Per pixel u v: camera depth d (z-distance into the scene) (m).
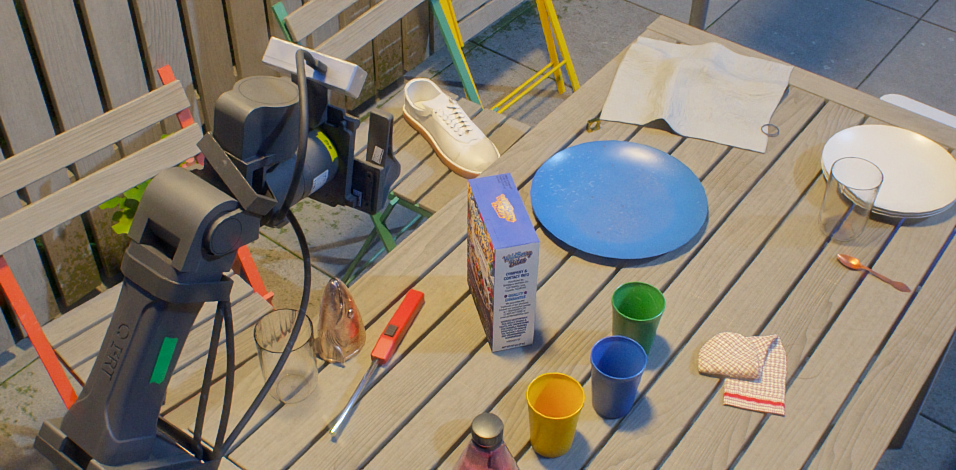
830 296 1.630
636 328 1.479
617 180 1.810
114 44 2.301
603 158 1.840
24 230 1.751
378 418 1.463
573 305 1.612
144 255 0.895
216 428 1.449
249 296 1.982
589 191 1.790
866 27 3.492
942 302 1.623
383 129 1.007
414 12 3.102
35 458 2.294
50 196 1.770
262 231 2.792
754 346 1.537
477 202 1.474
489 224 1.443
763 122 1.927
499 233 1.430
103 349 0.915
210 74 2.565
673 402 1.486
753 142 1.887
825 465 1.415
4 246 1.735
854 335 1.575
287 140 0.916
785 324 1.589
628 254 1.667
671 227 1.724
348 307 1.490
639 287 1.520
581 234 1.711
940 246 1.709
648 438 1.443
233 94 0.898
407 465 1.410
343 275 2.683
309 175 0.975
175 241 0.883
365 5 2.914
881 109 1.960
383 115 1.002
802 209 1.767
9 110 2.167
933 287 1.645
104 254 2.546
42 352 1.814
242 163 0.897
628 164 1.834
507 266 1.435
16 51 2.121
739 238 1.718
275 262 2.713
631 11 3.547
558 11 3.543
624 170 1.829
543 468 1.408
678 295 1.629
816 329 1.583
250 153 0.903
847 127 1.922
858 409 1.480
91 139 1.799
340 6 2.113
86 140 1.794
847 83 3.274
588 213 1.752
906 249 1.703
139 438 0.931
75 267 2.493
